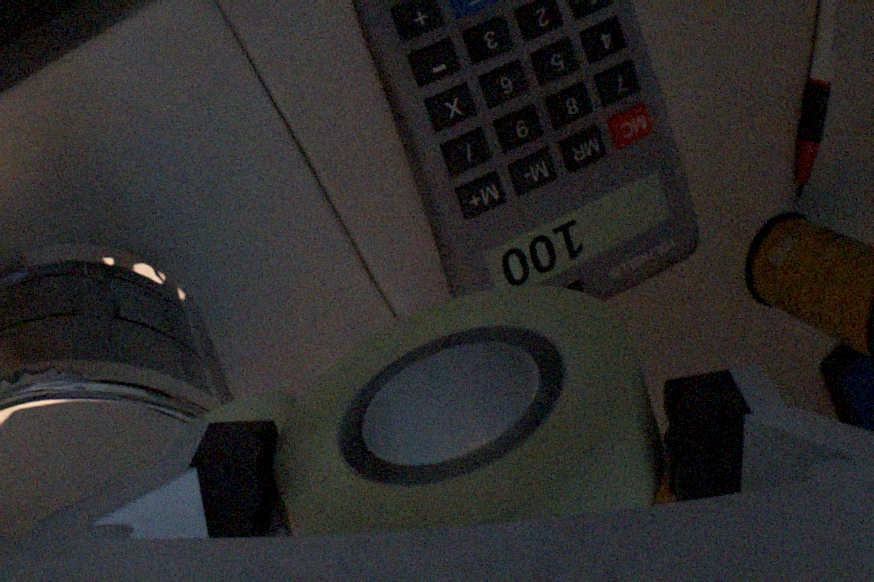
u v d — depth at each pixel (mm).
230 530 140
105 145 369
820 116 365
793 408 112
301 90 369
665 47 371
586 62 355
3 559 107
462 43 355
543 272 360
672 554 81
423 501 123
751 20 371
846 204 381
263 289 377
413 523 120
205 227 374
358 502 130
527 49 355
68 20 788
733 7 370
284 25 366
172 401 235
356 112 370
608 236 359
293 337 380
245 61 368
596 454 115
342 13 366
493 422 154
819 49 366
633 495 119
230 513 139
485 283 360
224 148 371
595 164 358
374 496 129
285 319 379
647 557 82
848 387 378
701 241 381
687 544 81
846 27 372
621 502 118
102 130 369
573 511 115
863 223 383
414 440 154
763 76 374
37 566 105
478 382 152
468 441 156
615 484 117
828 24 363
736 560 76
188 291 376
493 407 153
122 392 234
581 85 353
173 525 136
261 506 143
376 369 157
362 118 371
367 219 375
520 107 356
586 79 356
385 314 380
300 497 137
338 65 368
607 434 116
